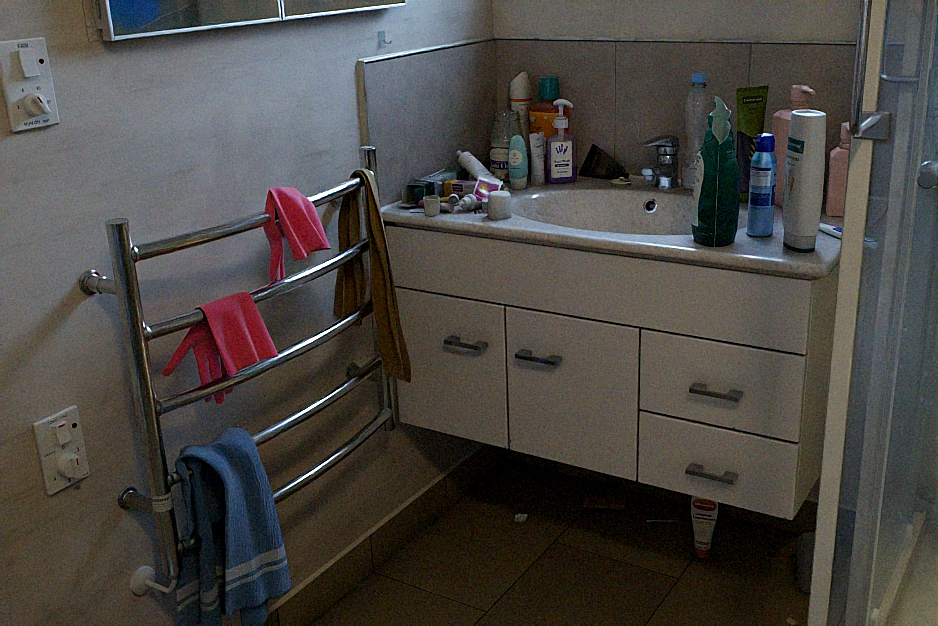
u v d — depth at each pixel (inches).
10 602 58.43
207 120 65.58
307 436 79.15
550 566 88.95
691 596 84.13
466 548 92.13
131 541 65.49
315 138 74.70
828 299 70.43
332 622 82.73
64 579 61.43
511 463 106.88
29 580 59.31
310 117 73.90
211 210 67.05
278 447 76.41
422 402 86.40
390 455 89.39
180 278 65.66
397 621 82.53
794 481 70.23
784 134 76.22
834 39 77.80
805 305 65.90
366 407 85.24
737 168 67.92
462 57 88.86
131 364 58.98
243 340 62.32
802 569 83.53
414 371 85.79
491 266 78.21
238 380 64.30
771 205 69.95
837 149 74.09
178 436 67.59
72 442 60.01
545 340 77.66
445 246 79.97
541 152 87.79
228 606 64.59
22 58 53.35
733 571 87.21
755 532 92.76
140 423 60.31
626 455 76.97
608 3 86.54
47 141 55.97
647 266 71.10
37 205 56.04
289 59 71.14
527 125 92.07
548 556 90.41
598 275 73.42
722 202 67.67
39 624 60.37
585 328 75.41
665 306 71.32
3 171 54.01
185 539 64.09
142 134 61.37
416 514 93.82
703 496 74.47
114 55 58.82
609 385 75.83
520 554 90.89
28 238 55.88
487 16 92.01
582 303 74.87
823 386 73.41
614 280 72.84
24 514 58.34
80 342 59.82
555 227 75.16
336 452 74.34
